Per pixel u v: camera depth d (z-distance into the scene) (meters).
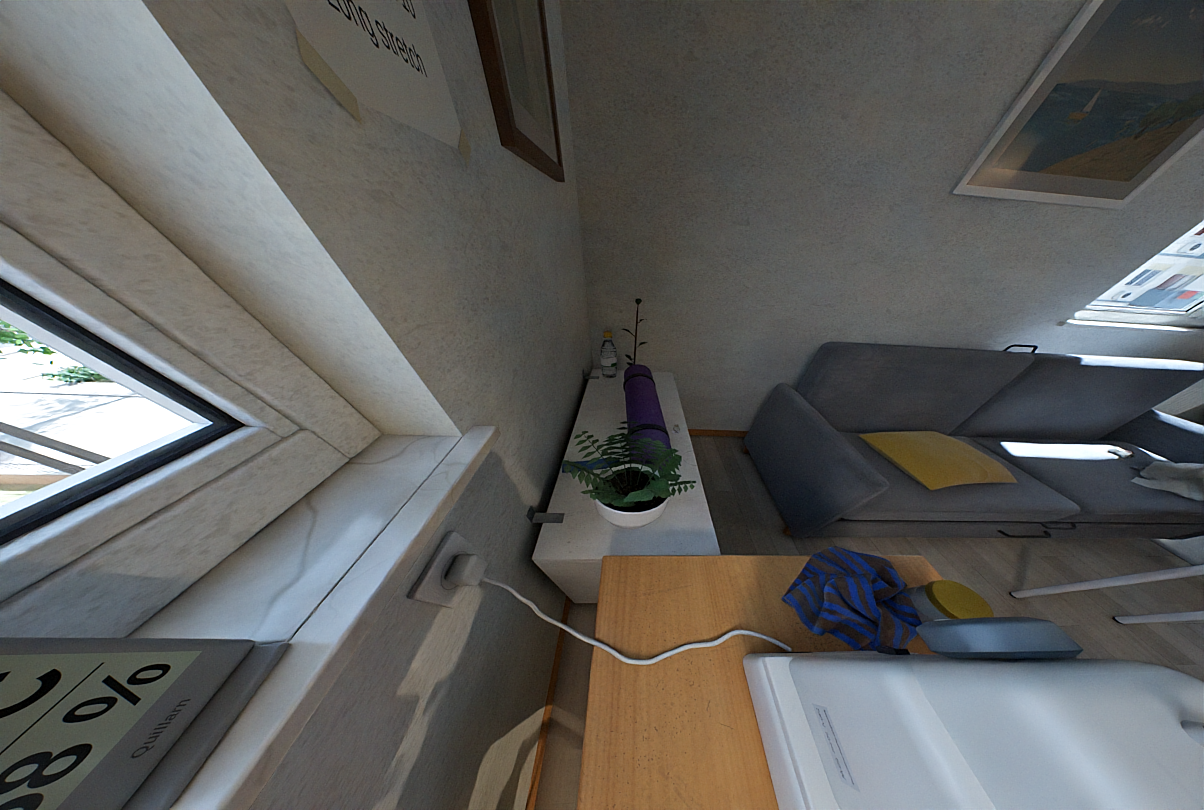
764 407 1.486
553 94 0.539
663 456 0.460
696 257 1.031
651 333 1.277
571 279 0.847
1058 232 0.988
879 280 1.108
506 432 0.436
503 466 0.430
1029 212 0.940
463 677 0.342
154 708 0.119
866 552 1.236
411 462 0.280
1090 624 1.047
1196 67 0.699
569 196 0.781
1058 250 1.034
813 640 0.364
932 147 0.812
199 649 0.133
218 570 0.187
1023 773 0.121
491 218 0.365
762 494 1.481
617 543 0.539
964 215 0.943
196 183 0.146
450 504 0.256
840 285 1.121
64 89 0.121
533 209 0.512
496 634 0.429
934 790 0.142
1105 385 1.232
